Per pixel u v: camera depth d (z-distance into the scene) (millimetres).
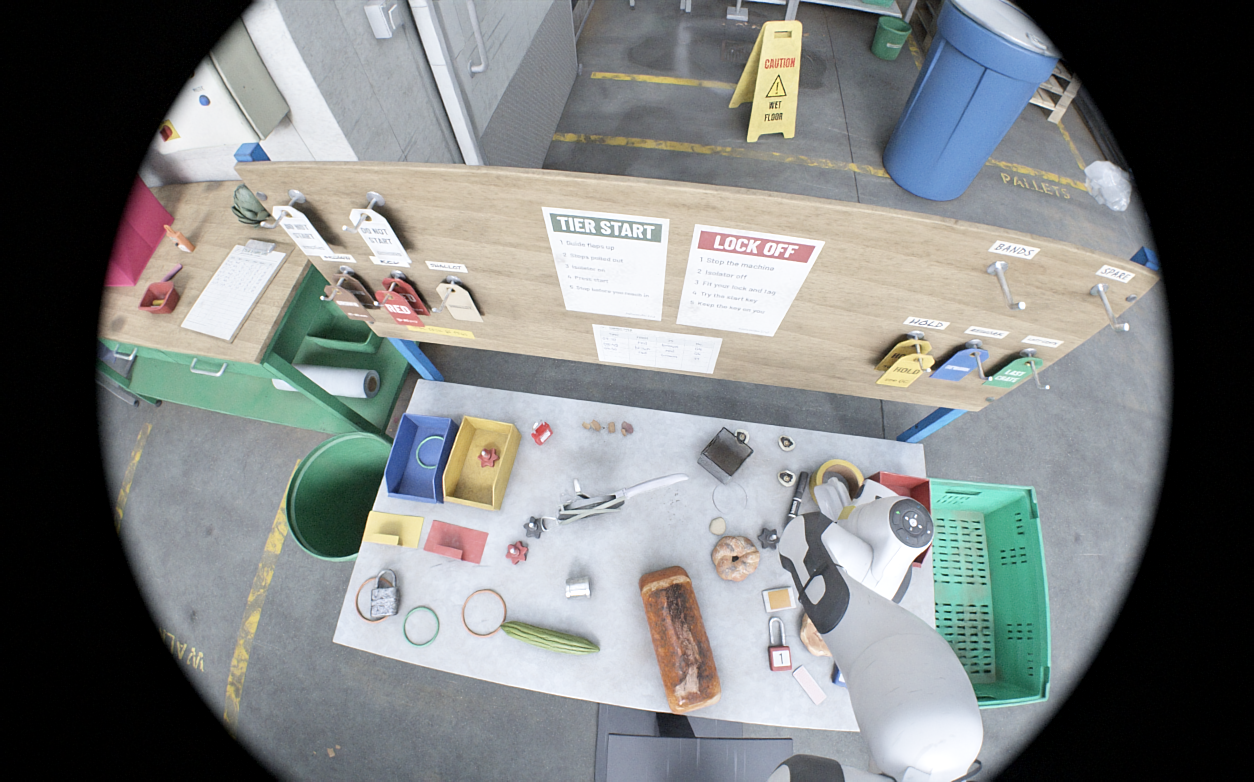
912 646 383
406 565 923
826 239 512
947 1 1751
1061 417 1896
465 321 801
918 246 496
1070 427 1874
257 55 930
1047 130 2835
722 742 781
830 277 567
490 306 745
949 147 2141
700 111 2789
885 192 2487
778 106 2522
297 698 1448
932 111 2090
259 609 1578
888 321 628
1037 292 521
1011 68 1675
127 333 1091
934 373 697
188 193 1330
